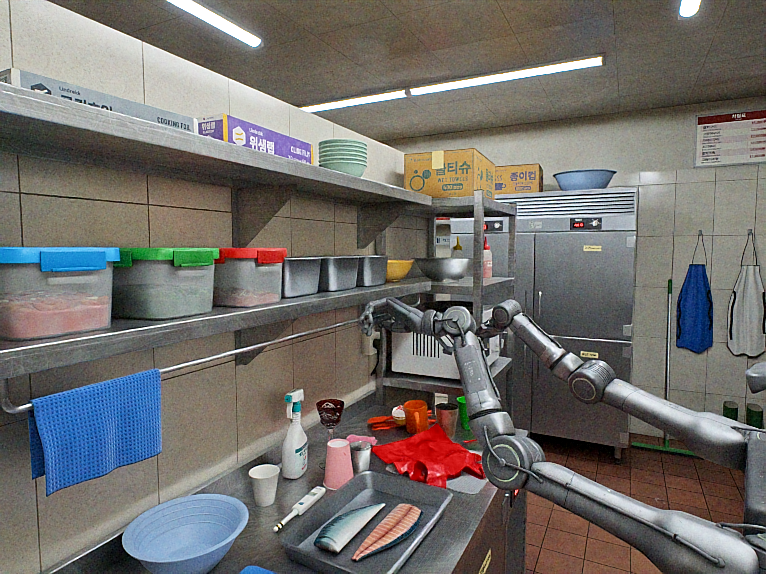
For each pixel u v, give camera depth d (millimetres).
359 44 2512
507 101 3486
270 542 1060
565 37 2433
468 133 4352
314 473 1386
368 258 1509
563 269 3308
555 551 2366
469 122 4061
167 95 1085
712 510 2734
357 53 2627
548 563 2276
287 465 1345
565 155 3987
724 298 3547
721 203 3518
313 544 1050
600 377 1350
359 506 1205
